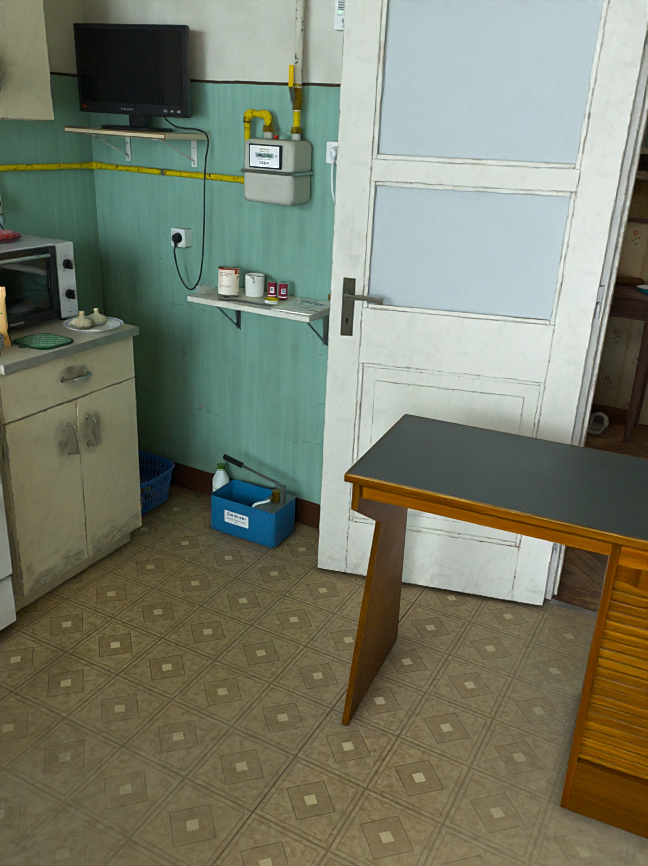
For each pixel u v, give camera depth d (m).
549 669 2.386
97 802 1.865
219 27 2.662
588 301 2.291
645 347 3.933
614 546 1.639
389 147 2.287
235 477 3.255
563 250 2.260
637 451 4.029
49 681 2.243
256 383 3.052
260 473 2.988
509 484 1.808
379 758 2.025
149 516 3.165
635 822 1.838
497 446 2.018
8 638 2.414
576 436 2.506
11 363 2.194
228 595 2.671
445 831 1.831
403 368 2.498
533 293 2.337
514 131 2.195
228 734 2.080
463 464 1.903
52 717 2.114
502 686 2.303
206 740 2.057
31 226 2.901
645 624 1.692
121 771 1.953
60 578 2.686
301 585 2.746
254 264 2.886
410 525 2.705
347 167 2.317
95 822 1.814
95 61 2.744
